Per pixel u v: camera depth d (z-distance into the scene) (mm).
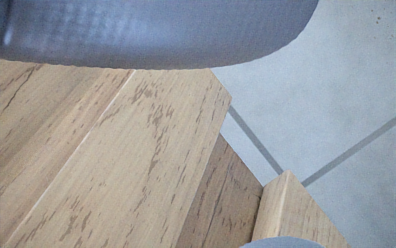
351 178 783
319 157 782
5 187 388
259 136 783
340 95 767
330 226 667
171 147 524
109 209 427
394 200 784
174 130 542
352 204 788
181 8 101
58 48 100
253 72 770
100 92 502
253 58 111
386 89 761
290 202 629
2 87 424
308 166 784
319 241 630
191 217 553
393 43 751
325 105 770
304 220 630
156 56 104
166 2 101
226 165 646
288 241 103
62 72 488
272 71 768
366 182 782
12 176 397
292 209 624
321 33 756
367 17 749
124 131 487
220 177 625
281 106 774
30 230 367
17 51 99
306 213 642
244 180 657
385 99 763
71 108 477
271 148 784
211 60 108
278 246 101
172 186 495
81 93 496
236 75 772
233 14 104
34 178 398
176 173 509
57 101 468
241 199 632
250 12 105
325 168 783
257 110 777
